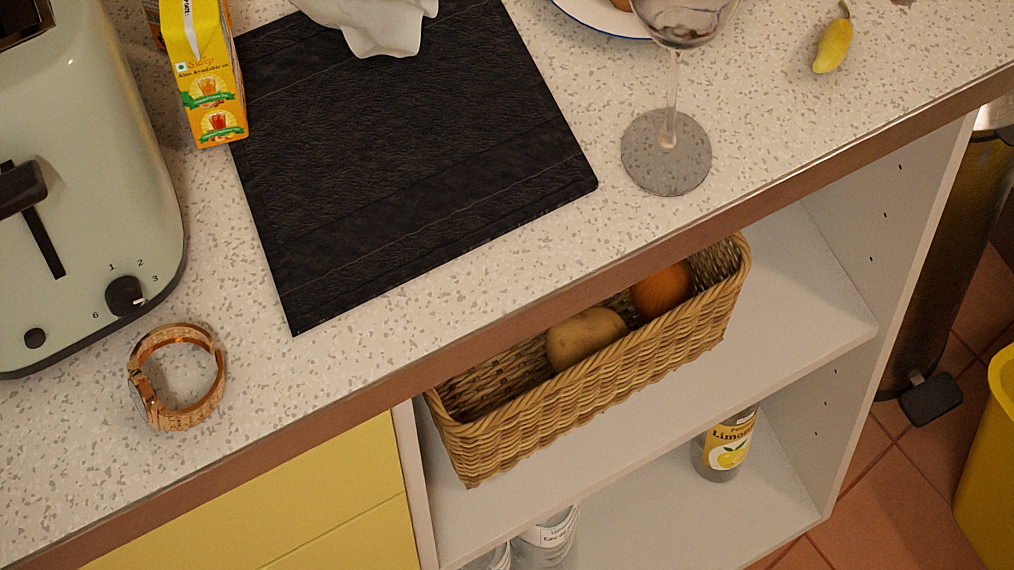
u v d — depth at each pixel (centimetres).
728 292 113.3
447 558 112.3
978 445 152.3
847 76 88.1
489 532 113.6
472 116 86.4
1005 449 146.2
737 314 125.7
